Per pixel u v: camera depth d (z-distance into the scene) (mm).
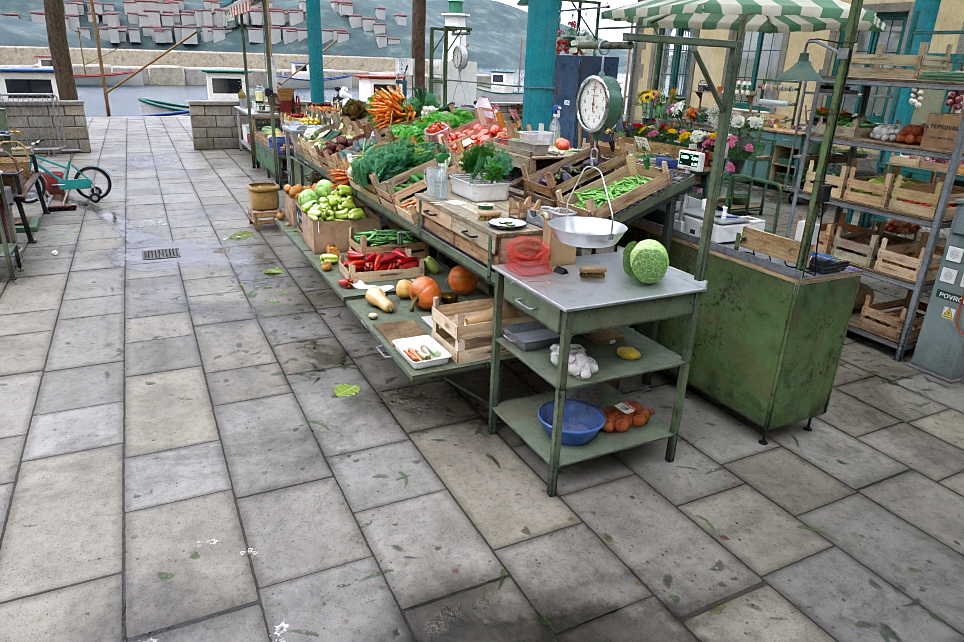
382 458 3005
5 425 3140
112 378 3635
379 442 3129
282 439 3122
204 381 3643
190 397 3468
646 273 2697
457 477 2888
